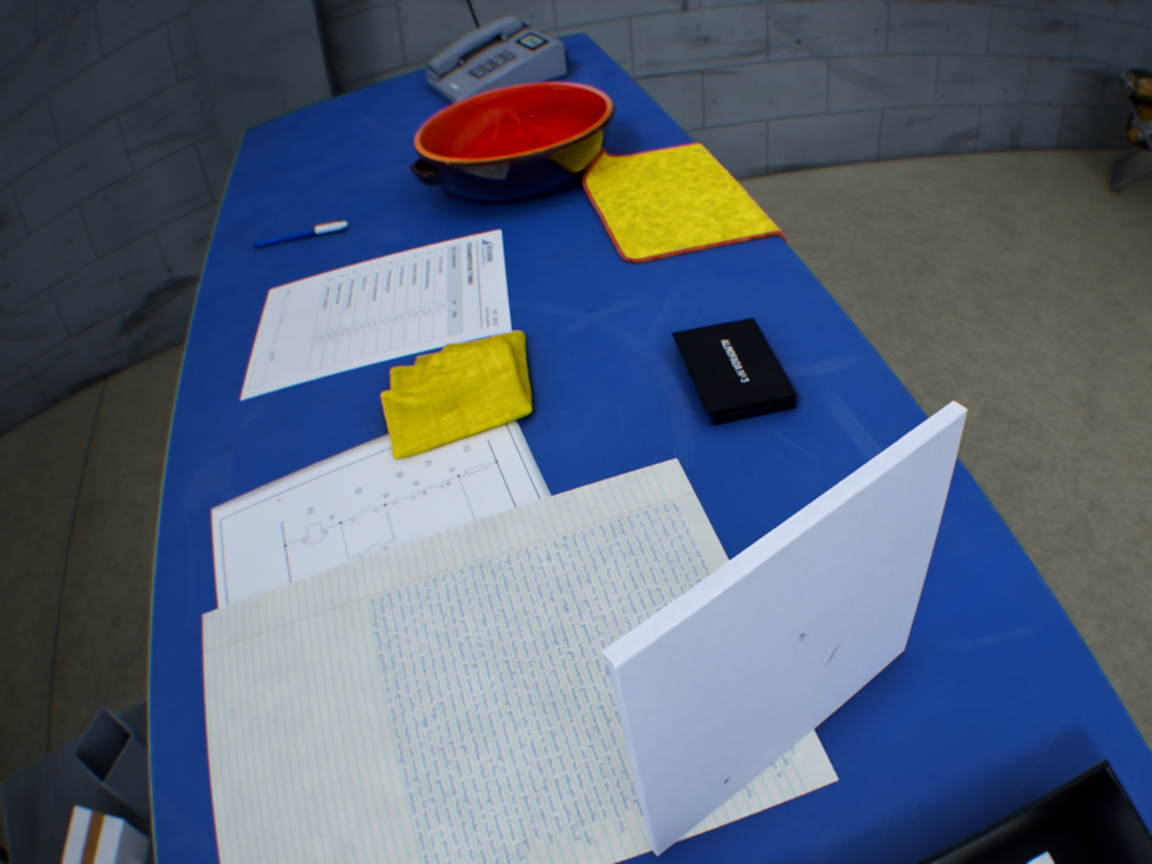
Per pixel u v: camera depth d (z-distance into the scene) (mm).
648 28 1950
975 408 1804
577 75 1264
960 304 2038
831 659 494
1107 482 1670
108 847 701
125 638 1497
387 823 520
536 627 609
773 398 720
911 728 554
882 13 2089
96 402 1994
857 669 540
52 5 1066
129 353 2045
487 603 623
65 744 840
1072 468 1694
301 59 1540
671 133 1089
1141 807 506
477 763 546
